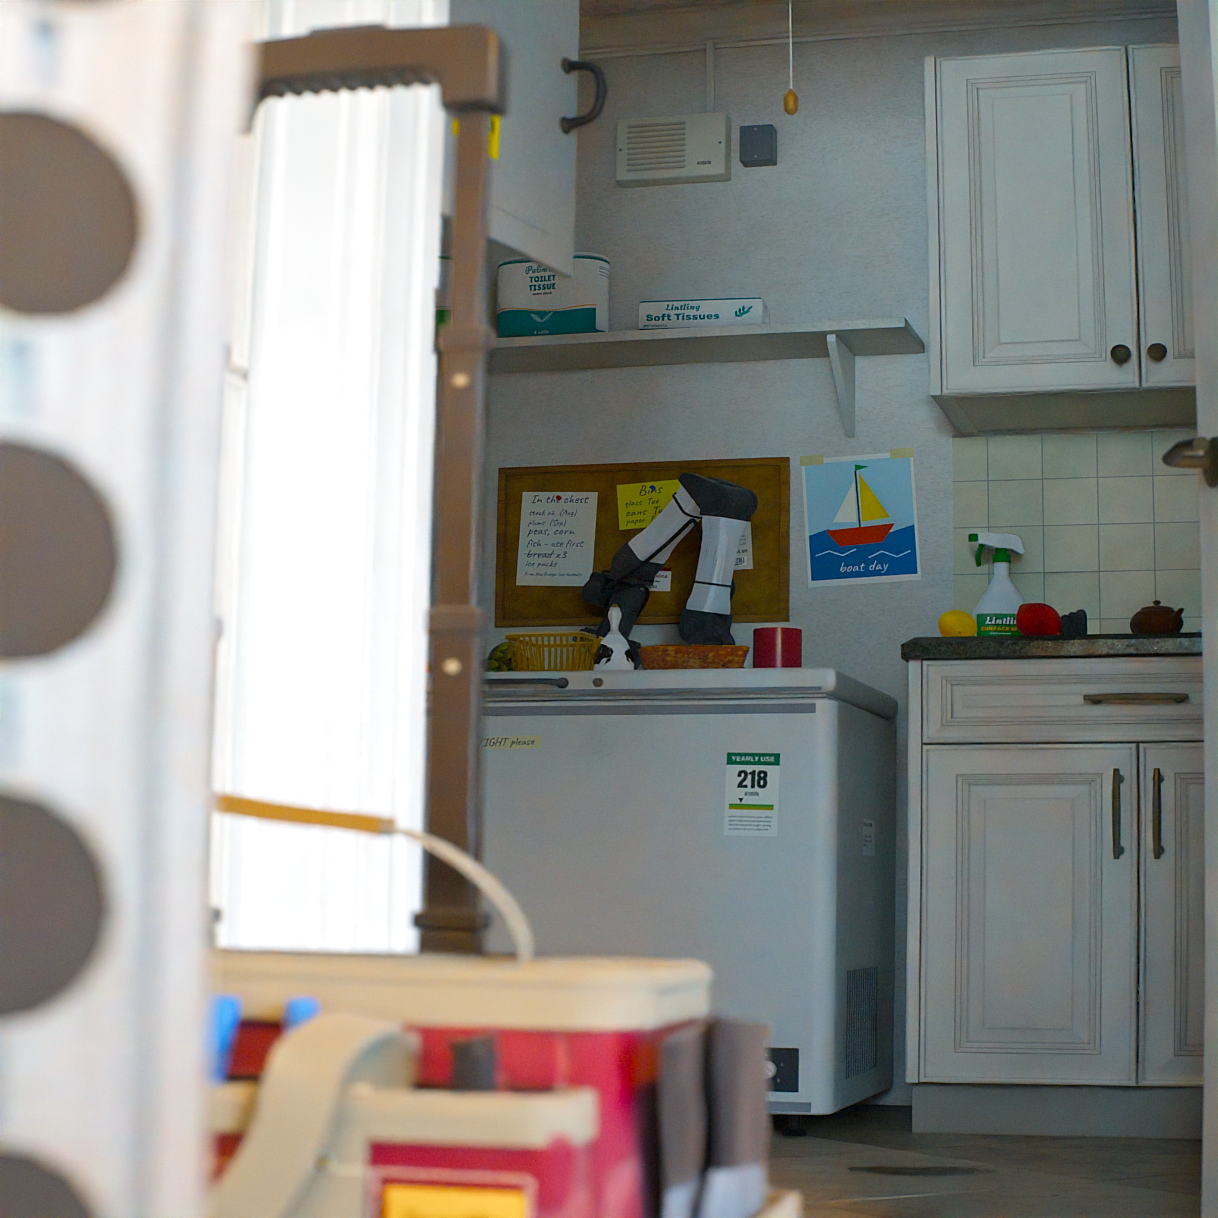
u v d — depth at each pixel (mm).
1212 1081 2406
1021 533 4358
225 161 555
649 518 4562
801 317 4544
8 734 509
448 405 1296
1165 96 4051
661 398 4600
